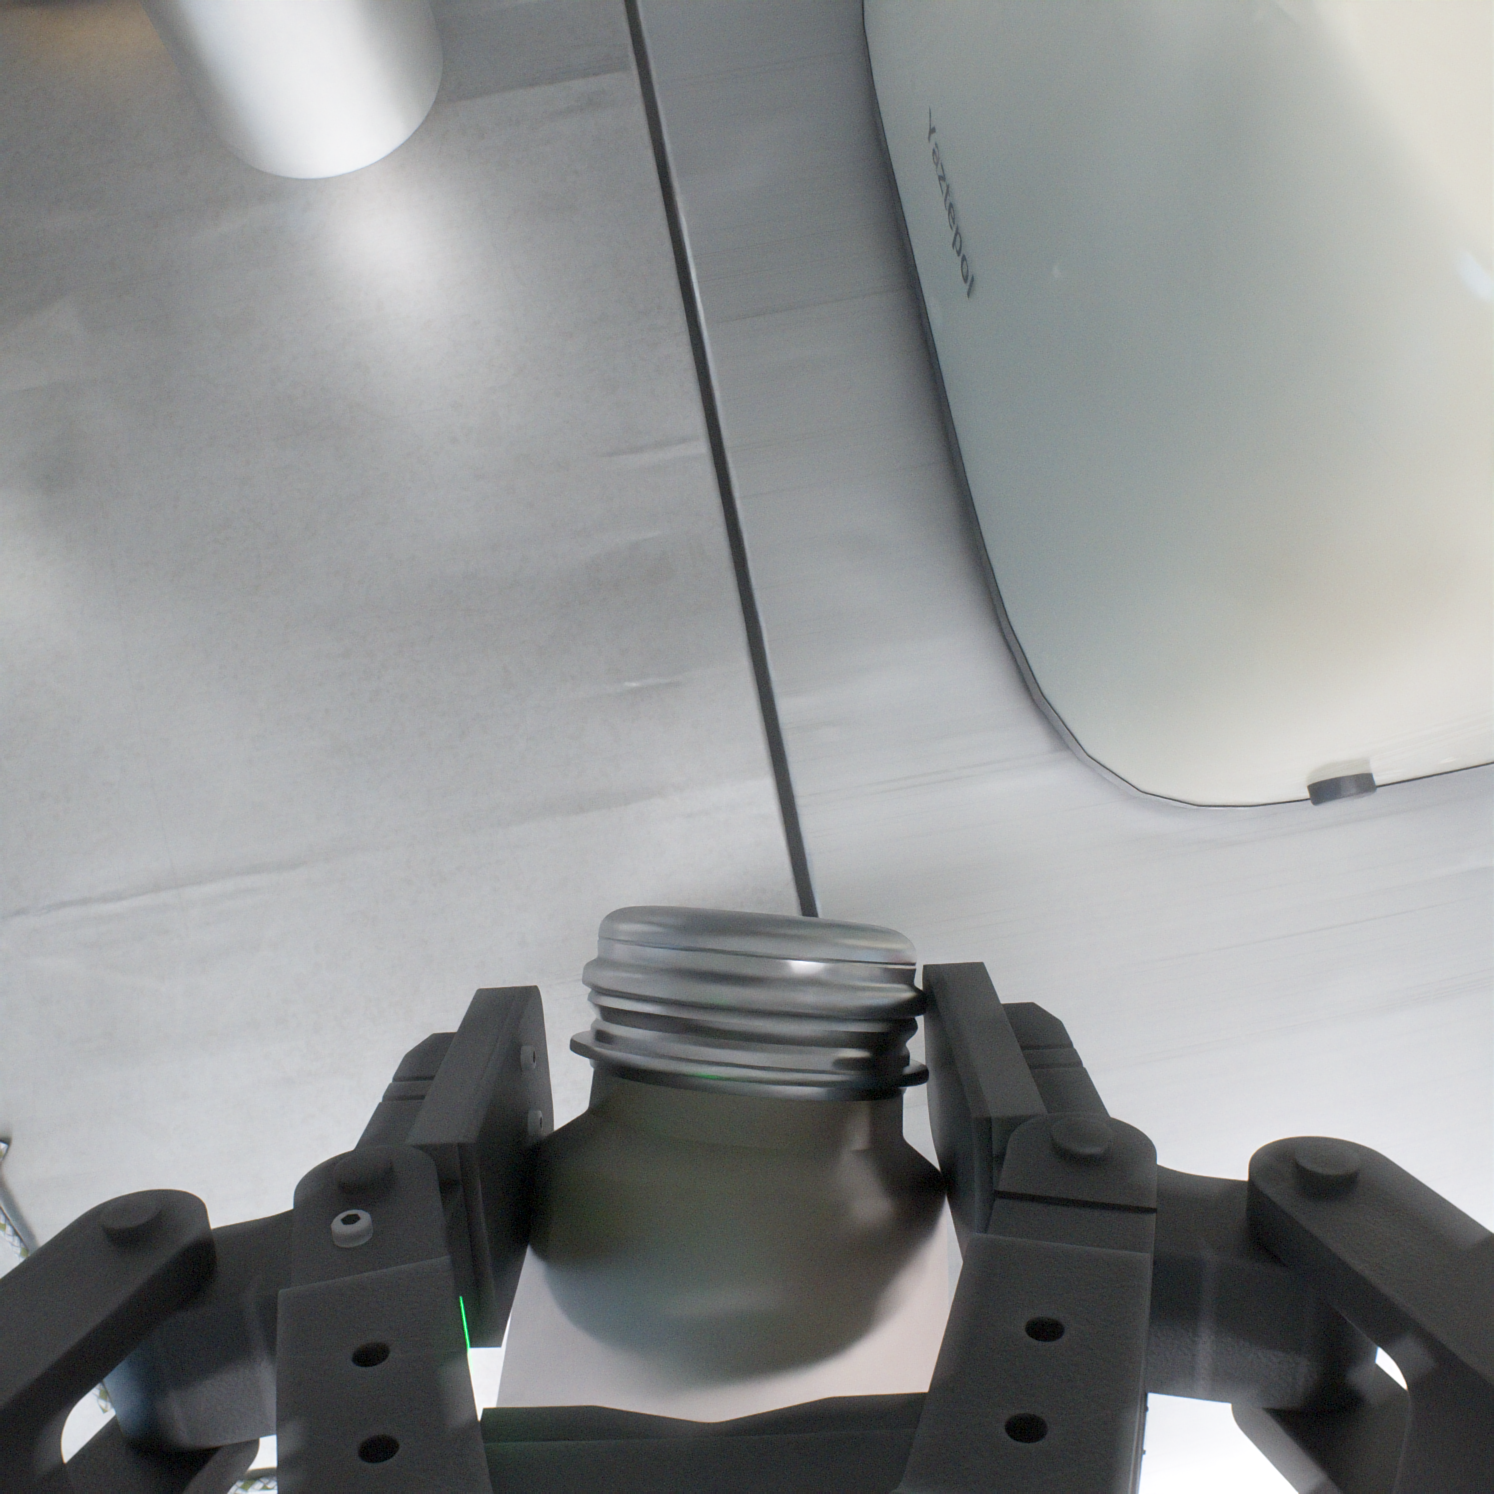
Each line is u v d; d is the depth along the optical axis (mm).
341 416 342
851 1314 128
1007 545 294
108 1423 111
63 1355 92
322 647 328
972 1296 86
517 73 364
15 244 357
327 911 313
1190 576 214
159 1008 309
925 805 315
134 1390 105
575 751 320
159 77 368
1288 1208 101
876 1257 131
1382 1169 104
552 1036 305
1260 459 181
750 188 354
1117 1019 302
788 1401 124
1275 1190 103
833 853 313
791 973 136
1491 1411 78
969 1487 70
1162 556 219
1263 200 161
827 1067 136
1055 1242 99
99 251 355
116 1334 97
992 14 236
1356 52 142
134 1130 303
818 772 317
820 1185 131
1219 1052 300
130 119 365
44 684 328
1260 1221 104
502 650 327
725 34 365
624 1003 140
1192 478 200
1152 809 313
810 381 341
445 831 317
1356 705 215
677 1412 124
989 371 280
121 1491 103
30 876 317
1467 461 152
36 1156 302
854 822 314
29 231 358
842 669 323
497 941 310
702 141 357
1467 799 311
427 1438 77
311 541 334
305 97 317
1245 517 192
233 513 337
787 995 134
